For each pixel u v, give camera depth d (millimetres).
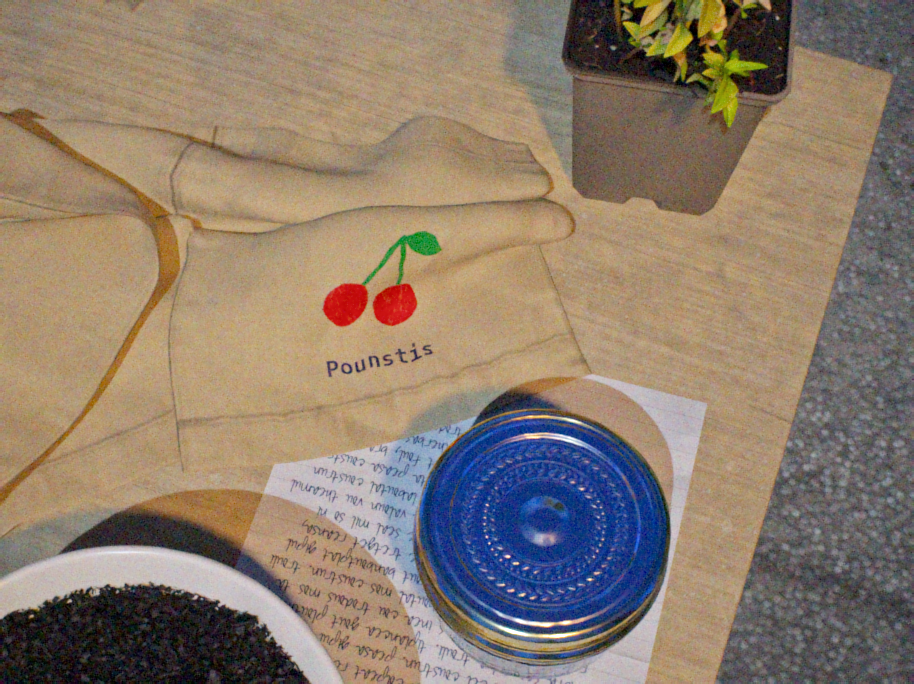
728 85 464
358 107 639
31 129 616
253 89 644
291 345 564
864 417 1452
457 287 587
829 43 1708
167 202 596
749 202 612
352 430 554
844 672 1318
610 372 570
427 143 597
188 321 566
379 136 630
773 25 536
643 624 517
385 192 579
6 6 670
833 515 1398
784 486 1414
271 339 563
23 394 552
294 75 648
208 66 651
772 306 586
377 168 593
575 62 527
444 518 460
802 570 1369
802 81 647
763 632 1338
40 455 537
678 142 558
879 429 1446
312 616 519
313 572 527
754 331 580
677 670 509
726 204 612
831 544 1382
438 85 645
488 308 583
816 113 637
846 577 1365
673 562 529
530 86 645
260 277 563
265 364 564
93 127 603
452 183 585
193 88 644
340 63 652
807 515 1398
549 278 591
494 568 453
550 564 454
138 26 663
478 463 471
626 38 534
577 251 600
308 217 580
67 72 649
